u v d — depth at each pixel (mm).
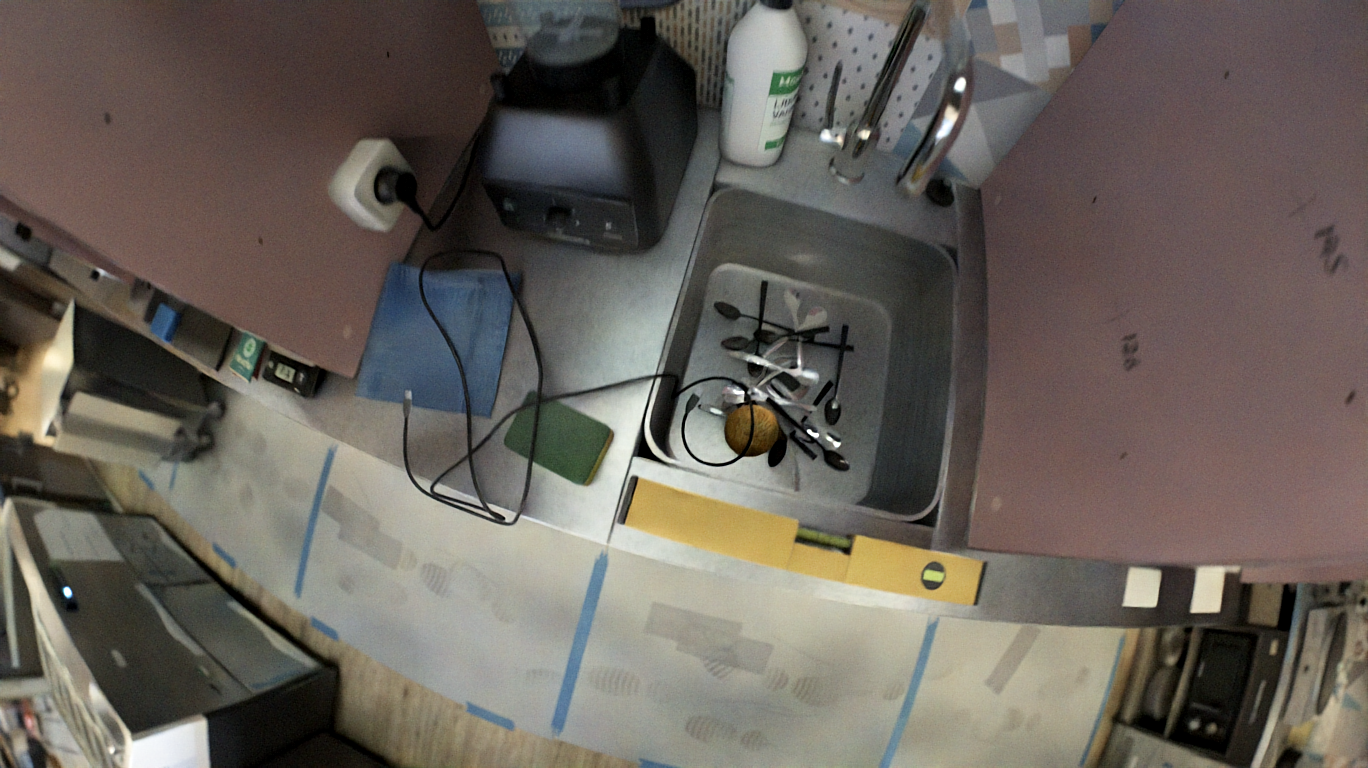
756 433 595
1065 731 1105
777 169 542
